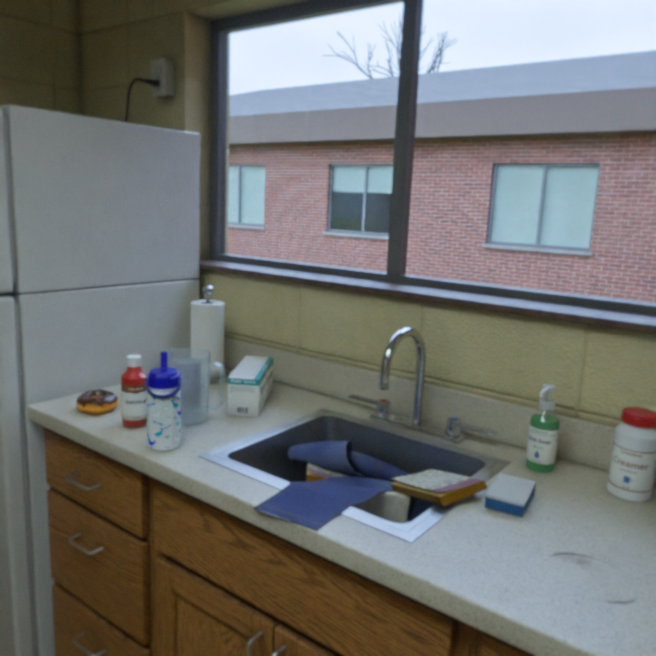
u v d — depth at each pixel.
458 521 1.098
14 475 1.630
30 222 1.562
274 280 1.881
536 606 0.870
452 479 1.219
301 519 1.076
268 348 1.908
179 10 1.976
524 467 1.345
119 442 1.383
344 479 1.359
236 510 1.154
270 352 1.903
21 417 1.634
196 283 2.029
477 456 1.389
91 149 1.663
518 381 1.456
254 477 1.233
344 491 1.216
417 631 0.973
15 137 1.501
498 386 1.488
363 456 1.479
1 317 1.540
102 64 2.252
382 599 1.007
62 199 1.620
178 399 1.348
